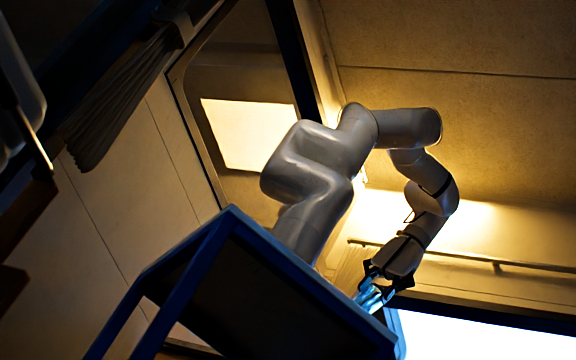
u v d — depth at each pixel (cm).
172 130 188.2
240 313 145.0
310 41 242.8
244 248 126.8
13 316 149.8
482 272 244.4
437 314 244.4
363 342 130.6
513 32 223.3
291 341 144.2
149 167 182.1
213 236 122.7
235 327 149.1
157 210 186.0
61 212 159.0
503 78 235.1
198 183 199.2
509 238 251.3
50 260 157.4
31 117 113.3
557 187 253.3
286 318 139.7
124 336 179.4
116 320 143.5
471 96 244.5
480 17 224.8
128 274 178.9
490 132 250.5
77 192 162.6
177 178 191.6
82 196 163.9
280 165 156.4
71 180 160.7
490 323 236.7
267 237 127.5
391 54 247.0
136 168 178.1
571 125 235.3
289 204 158.2
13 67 109.4
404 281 205.3
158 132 183.7
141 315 184.2
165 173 187.4
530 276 238.2
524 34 222.1
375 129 171.2
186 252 134.5
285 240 145.6
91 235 167.3
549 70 226.3
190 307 151.1
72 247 162.6
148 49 172.6
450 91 246.7
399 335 354.5
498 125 247.4
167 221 189.7
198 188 199.4
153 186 184.0
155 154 183.5
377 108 264.0
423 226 208.8
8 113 109.5
